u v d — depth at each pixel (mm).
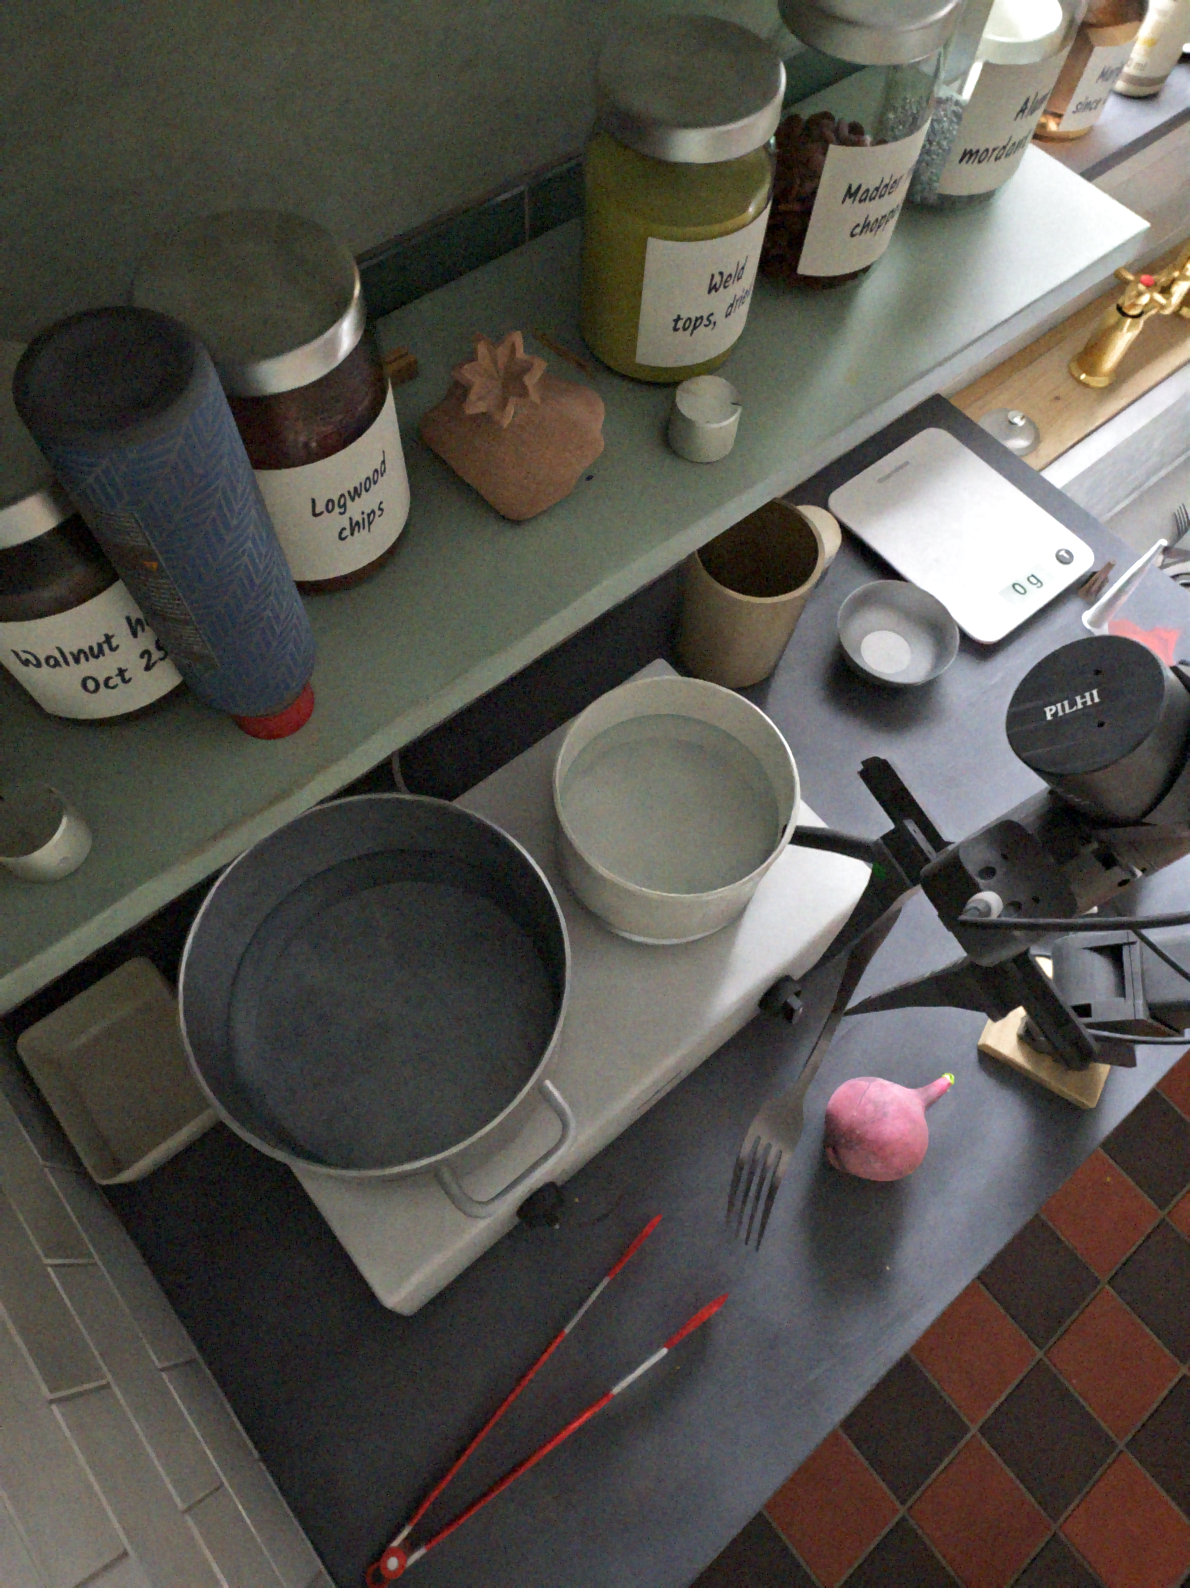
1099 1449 1459
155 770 403
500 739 888
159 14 361
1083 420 1115
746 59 405
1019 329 550
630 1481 663
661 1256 720
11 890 380
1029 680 413
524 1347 693
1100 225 564
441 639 434
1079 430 1109
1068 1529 1417
